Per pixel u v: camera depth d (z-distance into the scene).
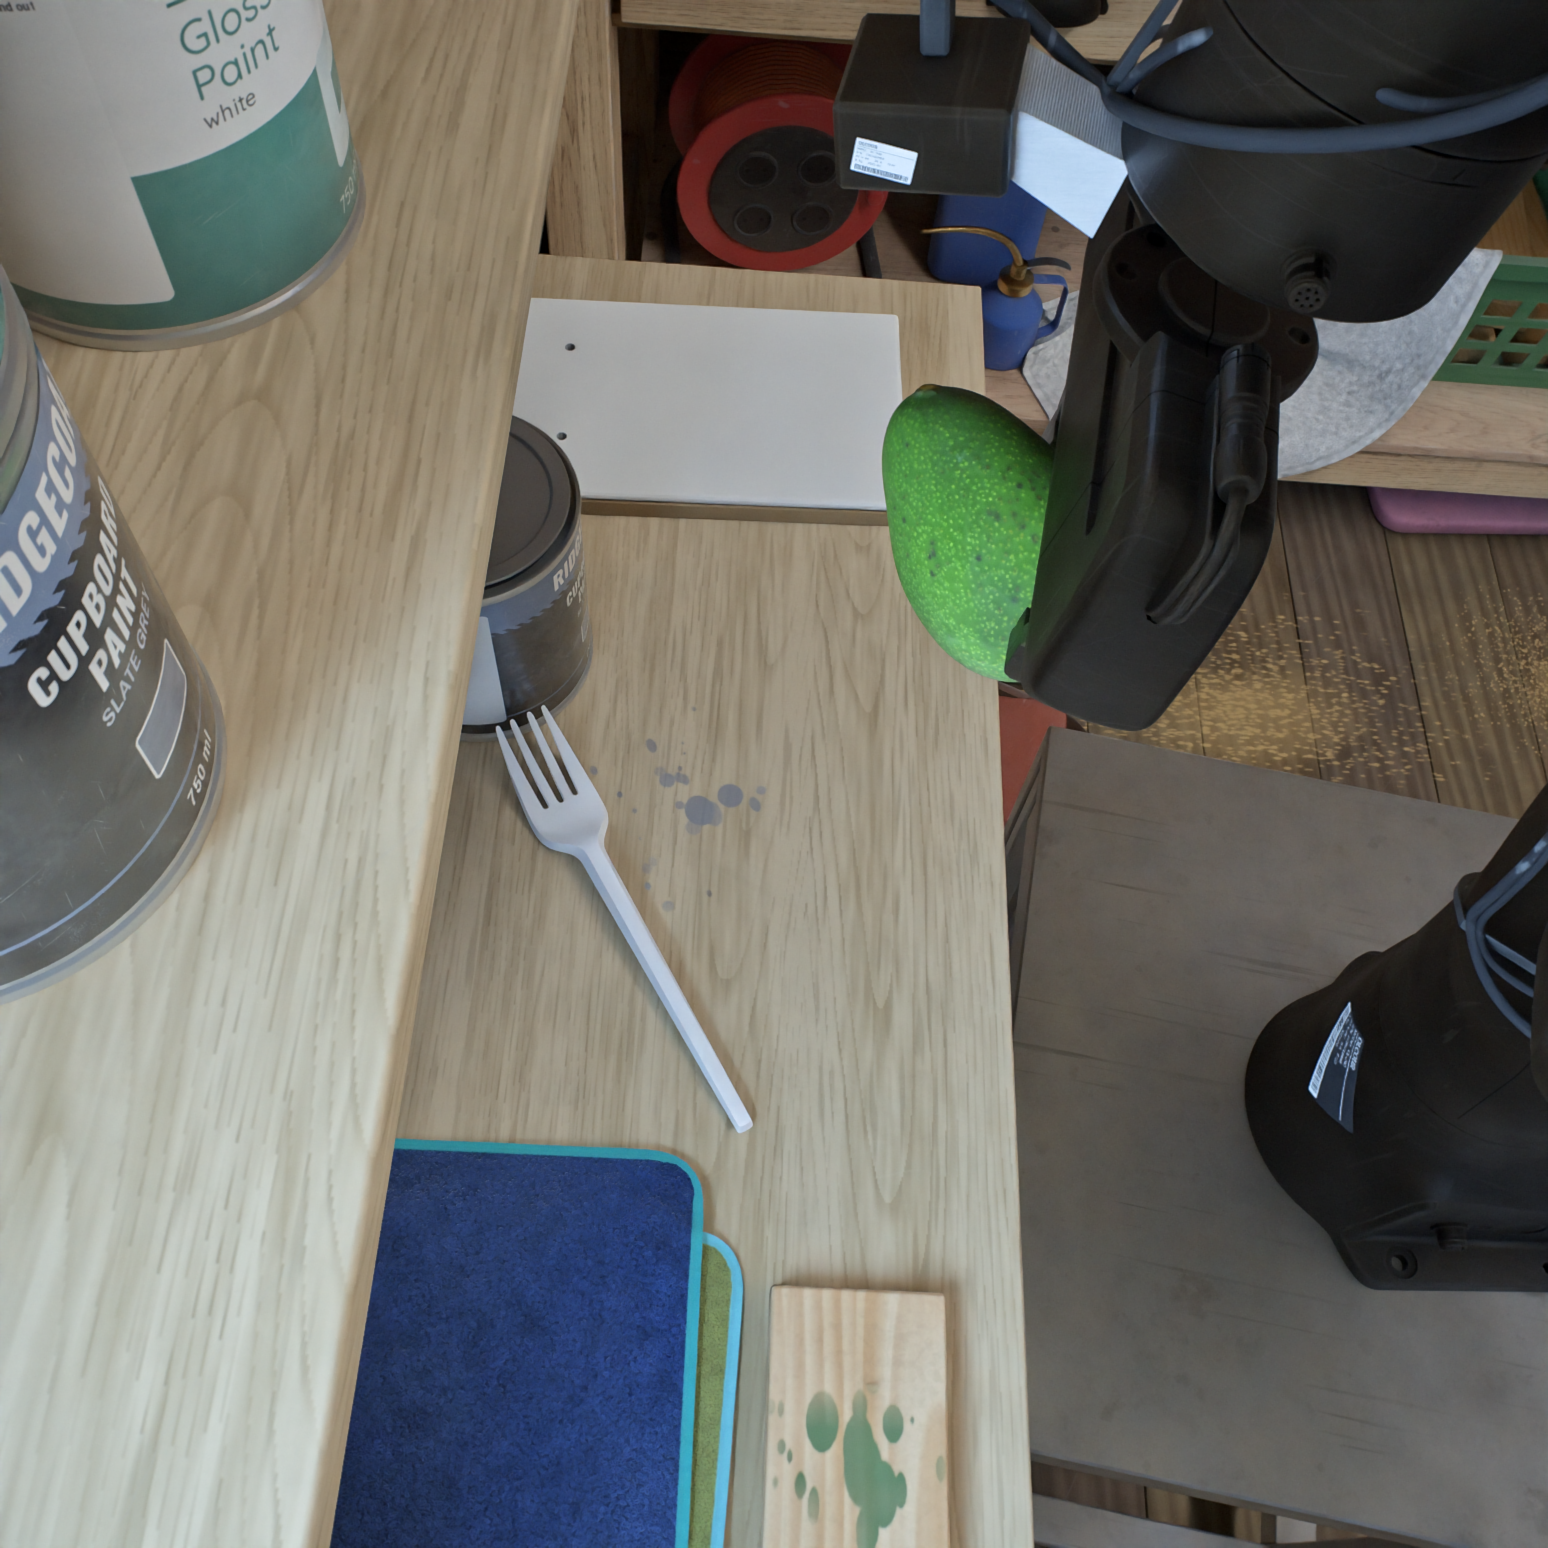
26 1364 0.269
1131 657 0.367
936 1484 0.562
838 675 0.754
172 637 0.300
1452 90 0.296
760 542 0.792
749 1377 0.592
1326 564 1.947
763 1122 0.641
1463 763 1.811
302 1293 0.278
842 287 0.887
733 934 0.683
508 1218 0.606
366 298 0.400
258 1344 0.273
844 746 0.734
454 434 0.379
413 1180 0.614
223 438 0.374
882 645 0.764
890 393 0.824
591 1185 0.617
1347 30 0.296
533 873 0.691
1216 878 0.886
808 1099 0.647
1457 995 0.630
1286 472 1.749
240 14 0.331
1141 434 0.356
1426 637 1.899
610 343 0.830
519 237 0.415
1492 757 1.818
